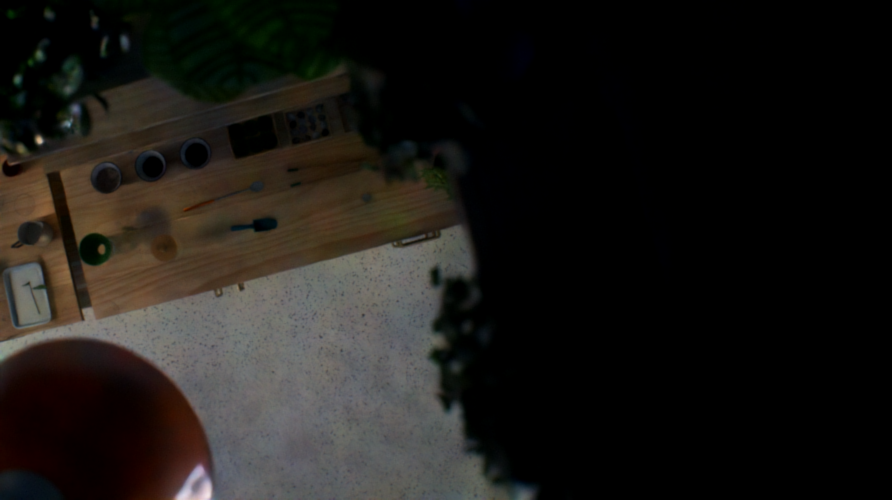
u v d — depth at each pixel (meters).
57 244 3.332
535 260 1.107
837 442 0.779
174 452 1.386
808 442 0.841
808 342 0.802
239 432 4.055
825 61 0.665
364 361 4.029
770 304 0.868
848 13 0.617
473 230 1.118
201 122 2.871
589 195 1.107
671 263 1.130
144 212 3.250
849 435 0.753
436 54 0.947
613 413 0.881
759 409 0.949
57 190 4.029
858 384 0.722
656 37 0.994
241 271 3.198
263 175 3.220
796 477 0.884
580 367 0.923
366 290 4.055
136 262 3.237
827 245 0.729
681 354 0.955
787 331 0.842
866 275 0.676
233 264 3.203
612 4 0.915
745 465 1.023
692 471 0.859
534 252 1.108
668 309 0.882
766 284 0.867
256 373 4.071
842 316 0.728
